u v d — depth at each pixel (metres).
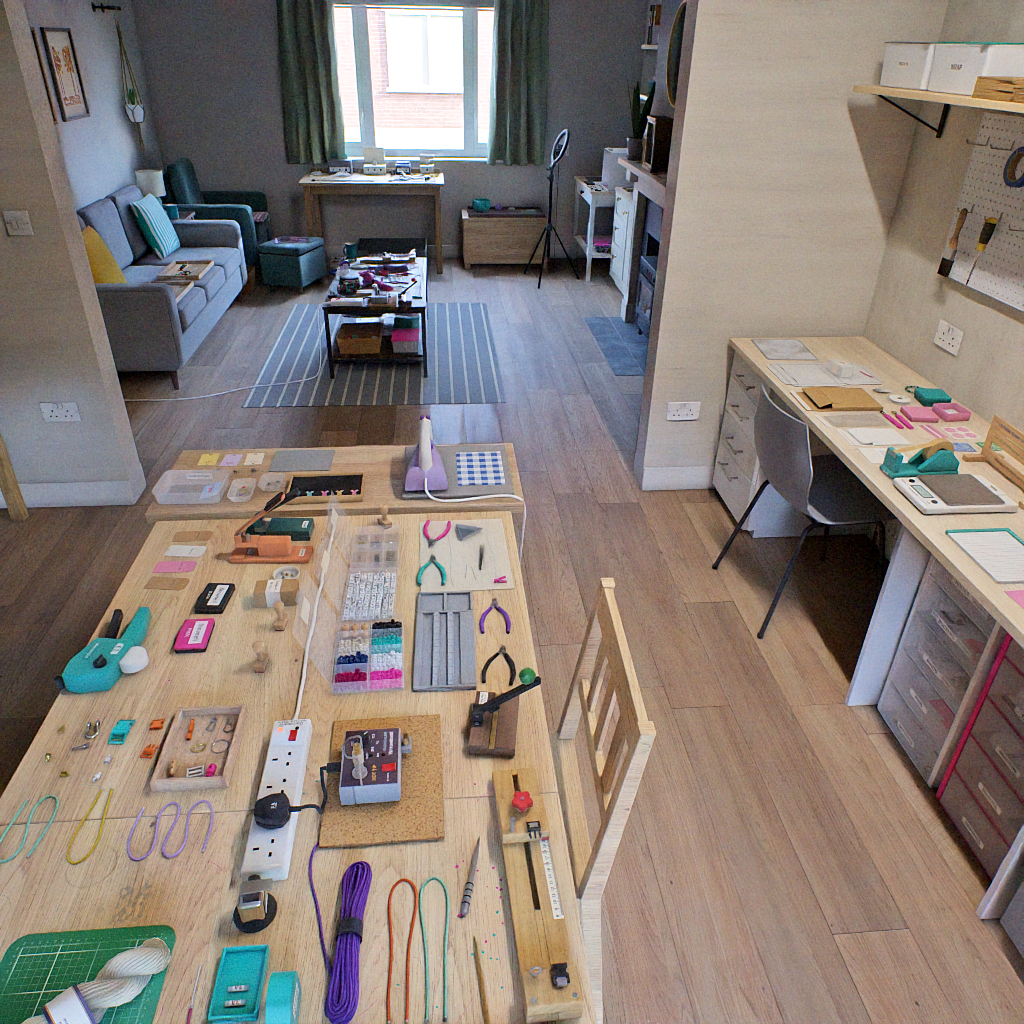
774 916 1.904
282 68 6.527
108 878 1.147
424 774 1.309
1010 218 2.470
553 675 2.612
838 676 2.631
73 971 1.030
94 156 5.518
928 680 2.232
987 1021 1.706
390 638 1.595
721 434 3.545
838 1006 1.728
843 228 3.155
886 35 2.814
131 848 1.190
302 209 7.188
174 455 3.919
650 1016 1.703
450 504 2.083
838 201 3.099
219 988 1.013
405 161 6.952
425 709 1.447
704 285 3.227
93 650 1.506
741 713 2.479
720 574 3.124
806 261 3.212
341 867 1.169
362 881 1.122
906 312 3.077
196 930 1.083
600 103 6.949
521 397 4.630
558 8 6.555
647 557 3.218
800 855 2.048
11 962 1.039
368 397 4.580
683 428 3.558
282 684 1.496
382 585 1.748
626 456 3.998
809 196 3.080
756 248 3.167
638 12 6.619
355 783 1.237
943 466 2.264
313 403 4.491
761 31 2.774
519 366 5.069
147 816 1.241
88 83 5.456
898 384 2.906
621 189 6.360
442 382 4.799
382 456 2.314
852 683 2.476
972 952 1.836
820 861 2.034
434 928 1.092
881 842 2.085
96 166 5.546
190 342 4.738
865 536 3.385
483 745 1.342
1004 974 1.794
